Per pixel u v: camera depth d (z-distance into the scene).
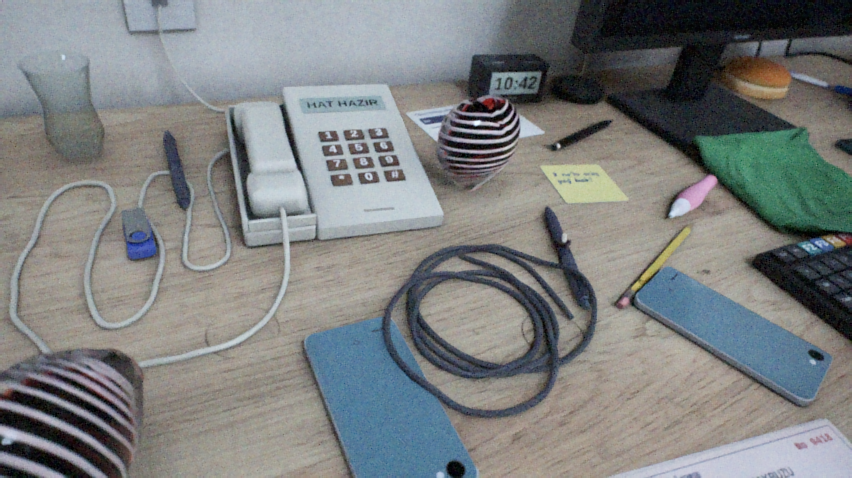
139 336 0.397
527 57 0.771
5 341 0.381
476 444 0.358
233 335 0.407
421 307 0.450
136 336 0.397
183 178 0.534
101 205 0.508
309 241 0.500
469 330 0.436
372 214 0.512
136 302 0.422
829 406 0.415
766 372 0.422
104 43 0.617
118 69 0.638
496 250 0.511
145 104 0.672
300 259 0.480
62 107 0.637
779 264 0.522
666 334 0.456
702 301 0.479
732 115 0.802
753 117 0.804
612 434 0.375
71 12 0.587
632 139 0.736
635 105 0.792
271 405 0.365
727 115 0.800
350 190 0.526
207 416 0.353
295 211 0.483
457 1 0.764
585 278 0.474
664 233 0.571
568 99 0.807
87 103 0.645
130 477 0.318
